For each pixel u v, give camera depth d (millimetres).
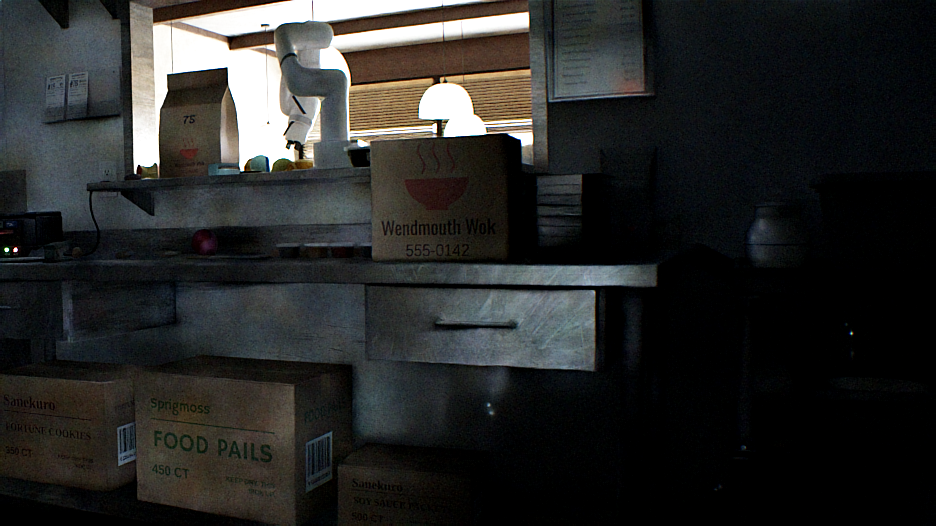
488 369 2332
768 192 1936
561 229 1692
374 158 1911
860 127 1819
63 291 2342
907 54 1755
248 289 2714
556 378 2235
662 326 2017
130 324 2555
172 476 2345
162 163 2691
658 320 2019
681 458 2076
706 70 1991
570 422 2221
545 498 2266
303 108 2832
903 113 1769
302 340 2627
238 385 2211
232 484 2239
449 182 1835
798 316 1916
